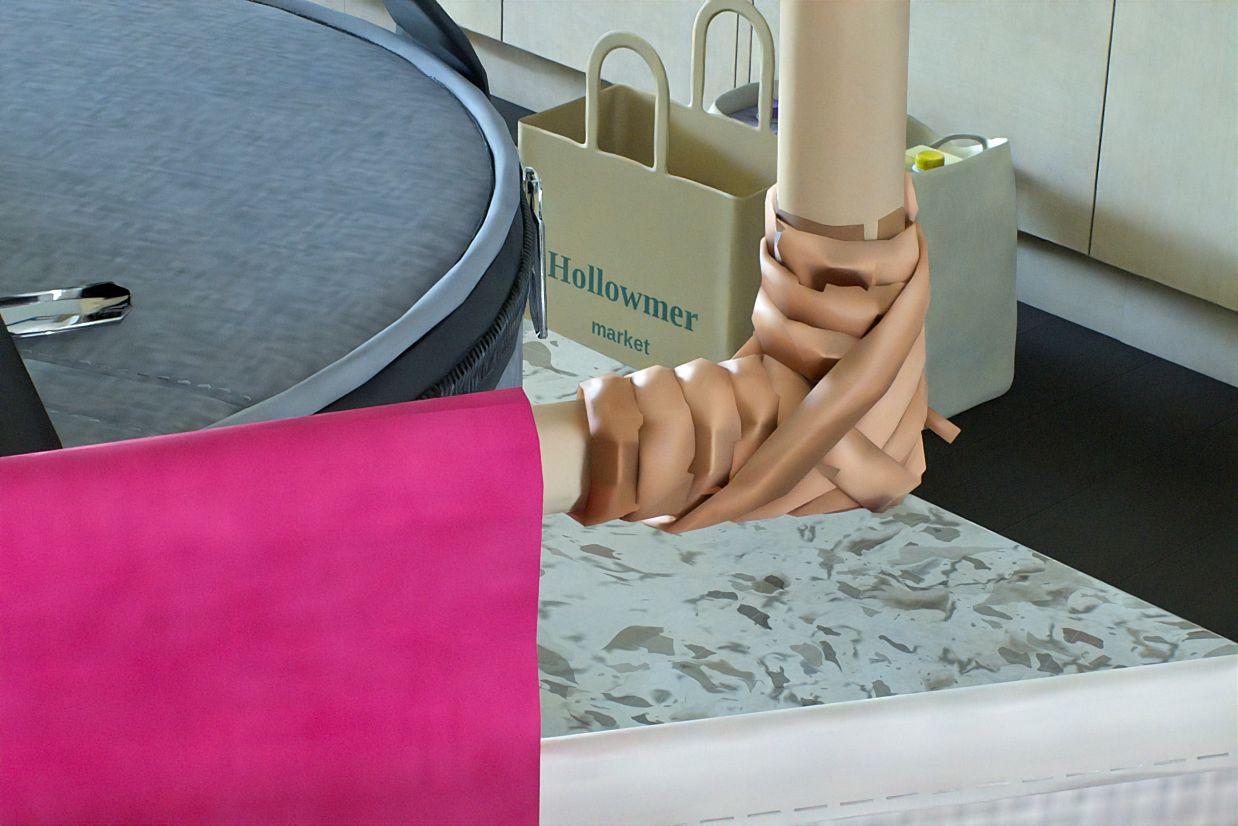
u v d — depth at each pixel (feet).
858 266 0.582
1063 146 9.459
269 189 1.675
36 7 1.953
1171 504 8.783
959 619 2.138
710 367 0.598
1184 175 9.139
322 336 1.507
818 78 0.568
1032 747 0.668
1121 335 9.806
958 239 9.012
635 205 8.553
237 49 1.896
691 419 0.590
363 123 1.781
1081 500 8.791
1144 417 9.308
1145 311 9.703
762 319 0.597
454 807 0.624
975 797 0.672
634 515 0.596
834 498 0.601
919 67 9.803
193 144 1.731
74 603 0.570
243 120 1.771
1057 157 9.490
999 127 9.629
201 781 0.605
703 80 8.861
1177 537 8.598
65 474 0.565
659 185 8.464
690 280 8.499
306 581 0.583
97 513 0.562
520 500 0.583
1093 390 9.475
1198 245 9.178
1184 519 8.699
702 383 0.594
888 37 0.567
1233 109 8.934
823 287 0.584
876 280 0.585
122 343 1.493
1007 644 2.108
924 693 0.664
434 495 0.578
